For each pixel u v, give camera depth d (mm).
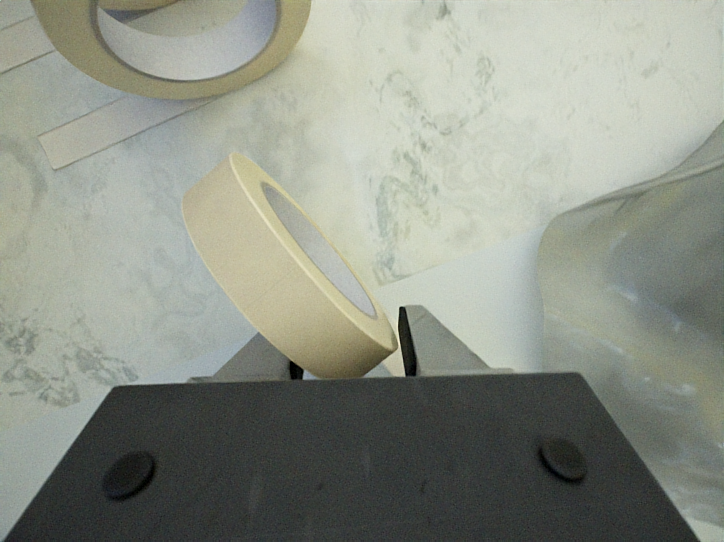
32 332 171
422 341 100
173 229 164
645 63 150
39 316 170
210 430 54
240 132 160
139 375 170
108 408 57
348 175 159
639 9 149
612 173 154
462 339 162
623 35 150
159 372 170
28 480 177
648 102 151
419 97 155
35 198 166
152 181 163
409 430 53
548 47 152
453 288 161
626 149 153
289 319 80
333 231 161
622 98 152
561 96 153
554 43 152
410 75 155
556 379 62
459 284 161
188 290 166
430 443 52
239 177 85
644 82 151
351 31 155
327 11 155
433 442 52
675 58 150
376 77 156
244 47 142
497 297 160
